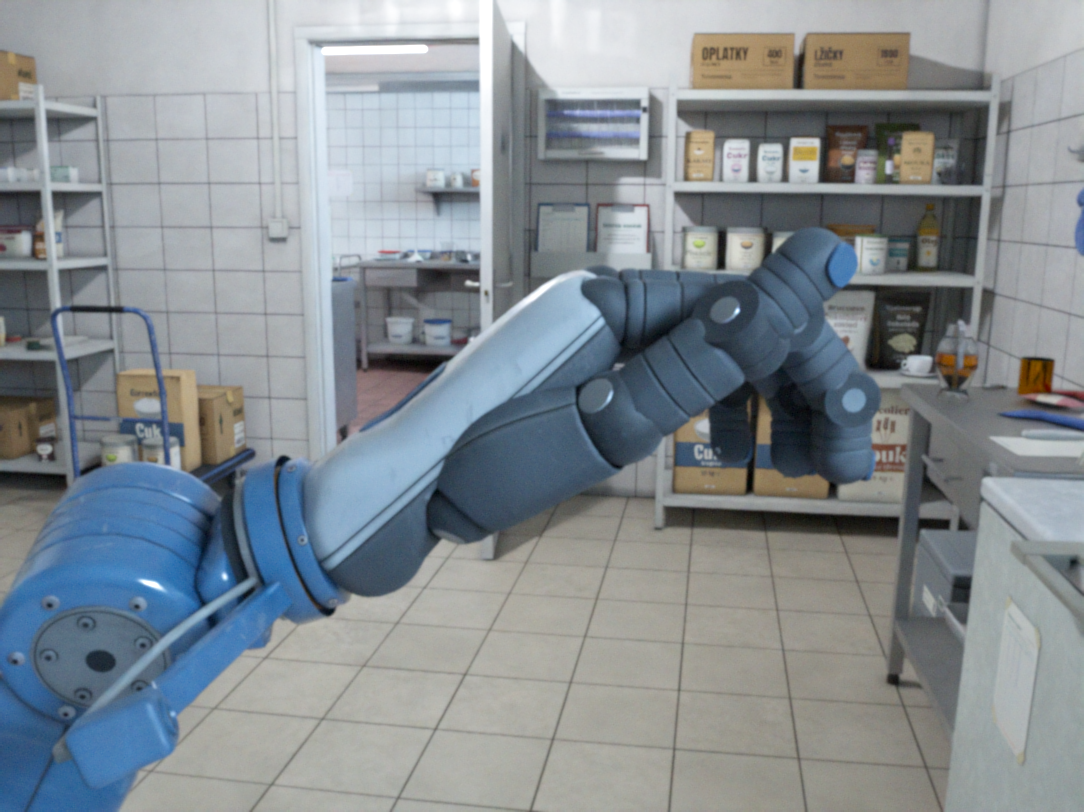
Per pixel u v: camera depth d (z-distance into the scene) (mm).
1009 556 1489
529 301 334
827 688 2638
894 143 3607
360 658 2793
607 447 308
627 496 4409
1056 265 3014
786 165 4018
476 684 2649
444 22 4101
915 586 3115
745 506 3882
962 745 1677
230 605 346
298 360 4499
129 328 4588
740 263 3734
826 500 3900
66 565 325
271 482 351
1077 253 2853
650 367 306
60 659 335
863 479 345
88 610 328
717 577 3443
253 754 2288
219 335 4530
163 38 4285
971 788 1615
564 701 2564
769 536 3883
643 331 325
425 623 3037
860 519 4105
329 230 4975
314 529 341
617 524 4018
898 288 4054
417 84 7969
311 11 4170
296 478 355
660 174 4098
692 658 2815
